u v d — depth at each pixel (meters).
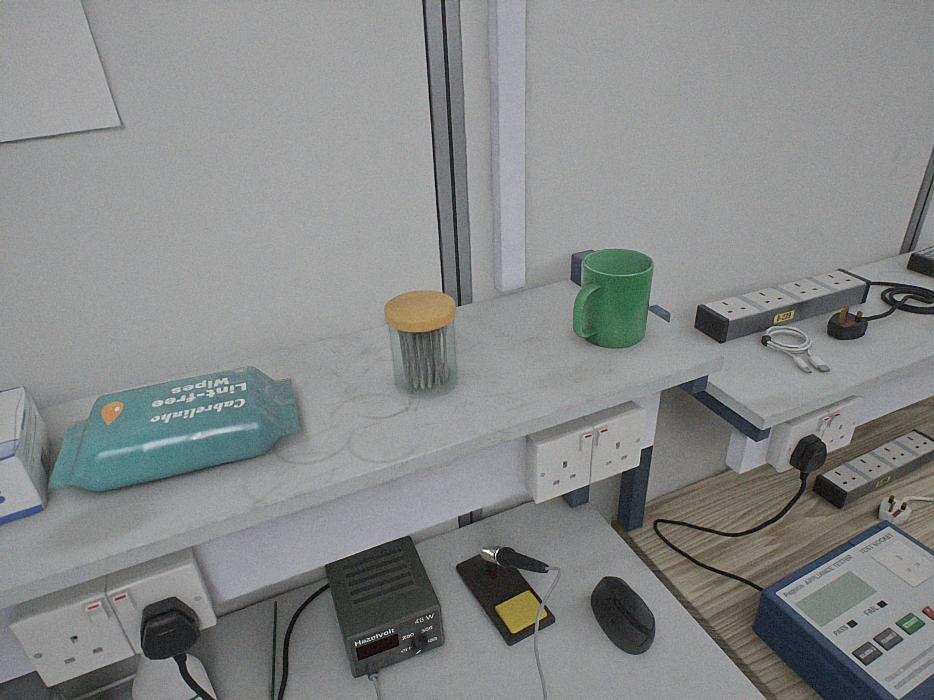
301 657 0.894
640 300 0.726
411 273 0.847
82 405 0.702
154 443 0.563
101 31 0.597
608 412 0.748
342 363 0.754
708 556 1.163
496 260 0.875
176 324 0.748
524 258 0.875
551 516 1.102
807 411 0.857
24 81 0.585
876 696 0.838
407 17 0.702
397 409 0.670
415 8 0.702
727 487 1.313
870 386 0.897
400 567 0.907
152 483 0.587
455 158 0.796
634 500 1.181
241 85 0.665
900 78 1.065
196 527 0.539
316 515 0.650
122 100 0.628
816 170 1.080
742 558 1.156
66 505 0.567
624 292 0.714
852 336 0.975
